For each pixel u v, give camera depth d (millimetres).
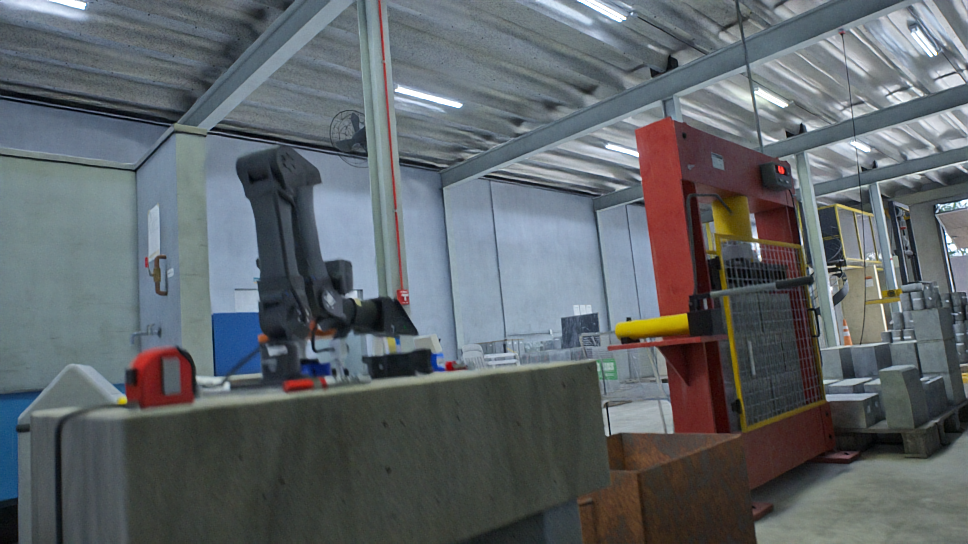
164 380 738
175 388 750
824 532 2118
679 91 8663
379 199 5231
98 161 3659
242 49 7483
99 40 6638
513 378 1068
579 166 13317
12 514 3127
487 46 8057
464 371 1240
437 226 12285
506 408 1046
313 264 1109
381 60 5247
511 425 1047
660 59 8635
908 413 3098
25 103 7885
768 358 2795
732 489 1739
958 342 6502
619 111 9488
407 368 1227
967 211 17711
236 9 6697
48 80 7476
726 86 9978
